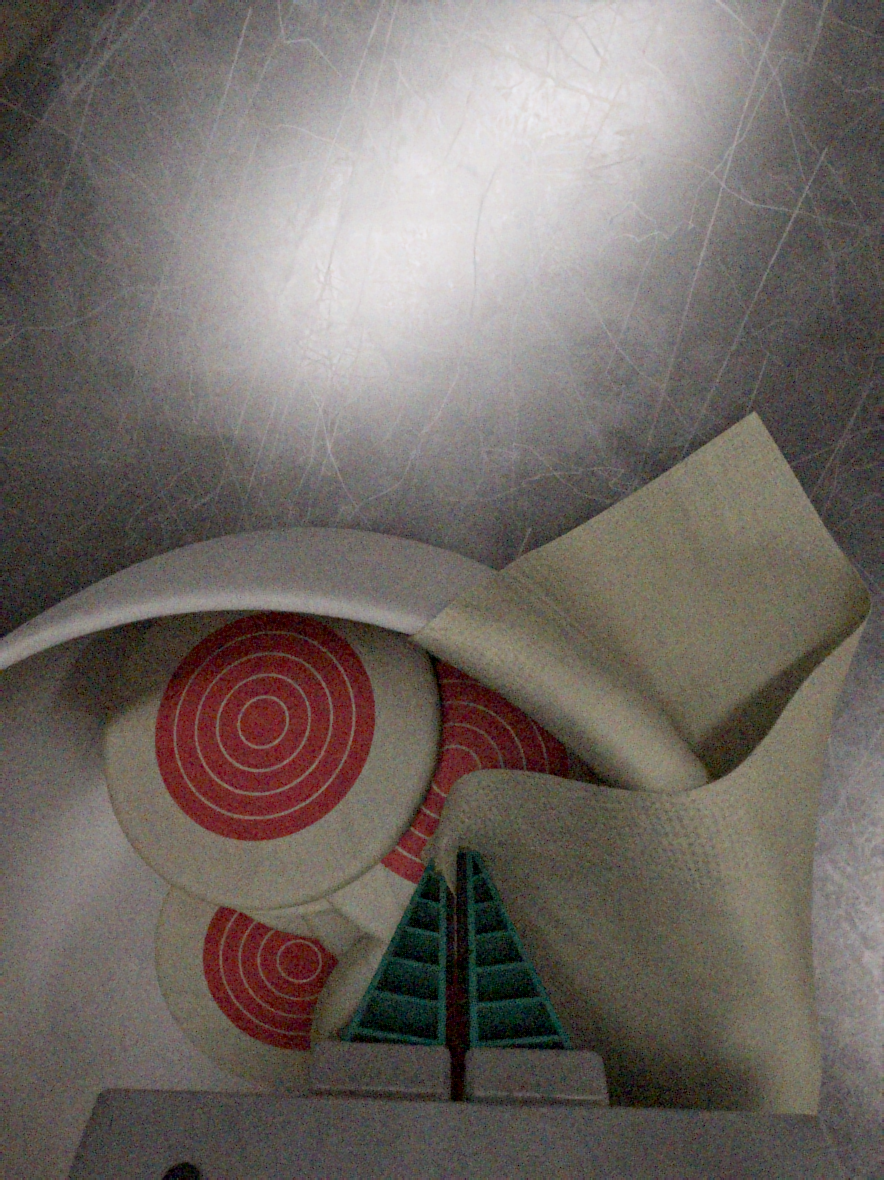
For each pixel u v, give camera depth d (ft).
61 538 1.046
